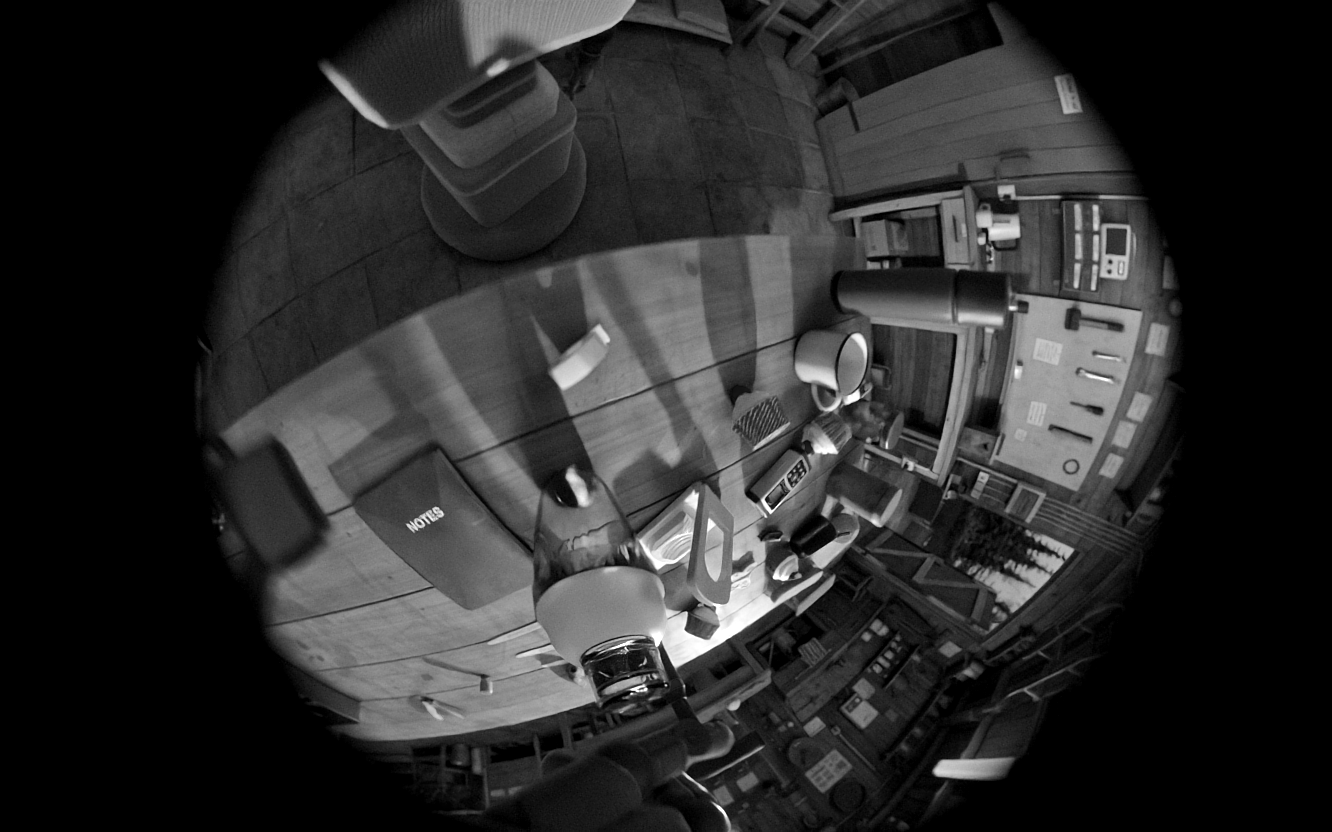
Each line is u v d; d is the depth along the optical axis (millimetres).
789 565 467
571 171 645
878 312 339
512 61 152
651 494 330
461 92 146
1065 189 358
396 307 608
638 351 279
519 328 219
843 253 393
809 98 1119
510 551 246
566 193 665
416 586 198
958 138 595
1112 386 424
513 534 254
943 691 1284
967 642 1300
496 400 223
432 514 196
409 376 175
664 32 662
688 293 288
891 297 303
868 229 1307
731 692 896
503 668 279
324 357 473
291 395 101
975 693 984
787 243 333
